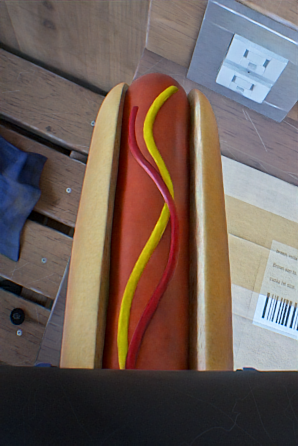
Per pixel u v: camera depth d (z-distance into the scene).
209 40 0.371
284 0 0.340
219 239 0.186
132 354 0.157
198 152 0.201
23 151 0.799
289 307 0.423
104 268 0.173
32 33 0.762
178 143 0.201
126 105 0.207
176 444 0.085
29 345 0.770
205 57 0.394
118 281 0.172
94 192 0.185
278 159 0.444
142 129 0.199
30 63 0.834
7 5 0.711
